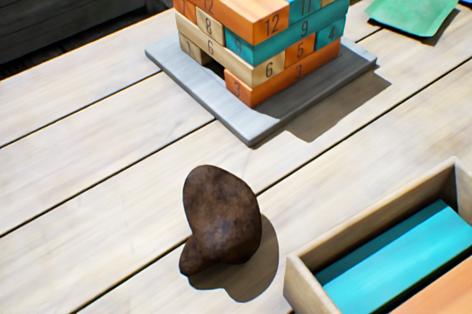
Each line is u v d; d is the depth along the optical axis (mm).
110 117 569
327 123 552
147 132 551
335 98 578
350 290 382
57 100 591
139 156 528
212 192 413
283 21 488
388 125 547
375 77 600
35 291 430
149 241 459
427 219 422
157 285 430
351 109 565
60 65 635
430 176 408
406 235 412
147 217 477
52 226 473
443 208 429
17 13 1653
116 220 476
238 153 527
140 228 469
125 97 591
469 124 544
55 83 611
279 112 546
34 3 1667
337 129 546
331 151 525
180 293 424
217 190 417
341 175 503
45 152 536
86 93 597
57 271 442
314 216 472
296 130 546
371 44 643
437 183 427
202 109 573
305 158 519
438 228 416
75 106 583
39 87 607
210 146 535
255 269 437
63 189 502
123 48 654
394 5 674
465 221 421
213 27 525
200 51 585
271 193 491
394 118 554
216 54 552
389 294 379
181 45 618
